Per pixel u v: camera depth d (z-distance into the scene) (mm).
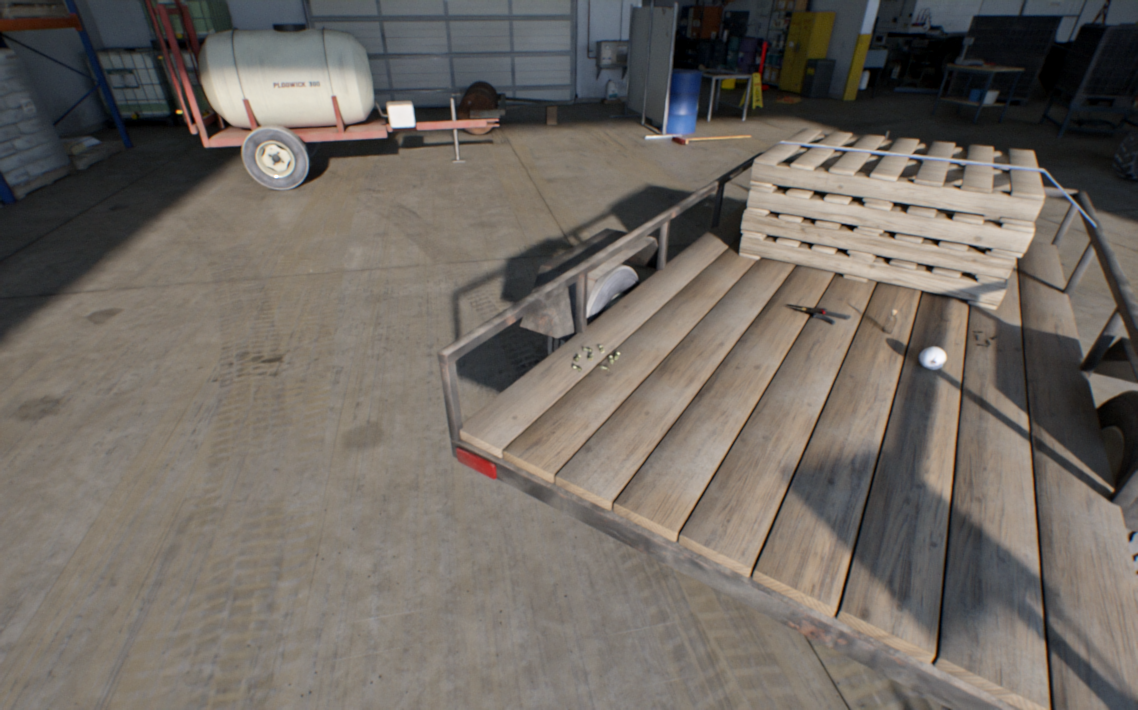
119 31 9685
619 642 1777
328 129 6573
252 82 5856
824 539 1433
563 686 1662
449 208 5614
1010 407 1901
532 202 5781
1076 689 1117
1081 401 1931
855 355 2188
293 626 1825
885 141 3250
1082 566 1362
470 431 1798
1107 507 1522
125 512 2239
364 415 2768
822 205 2703
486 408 1901
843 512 1509
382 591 1934
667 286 2727
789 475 1628
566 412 1883
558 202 5779
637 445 1742
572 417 1860
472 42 10765
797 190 2777
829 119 9986
